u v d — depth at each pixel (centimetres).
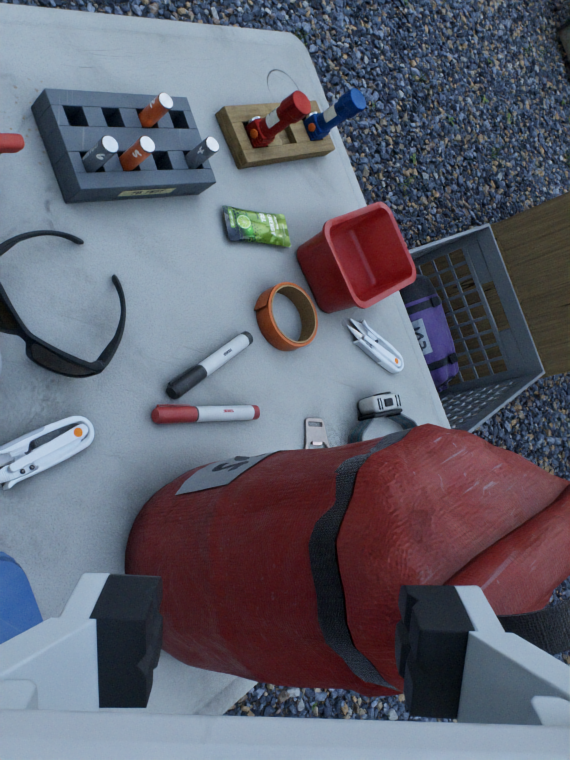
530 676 10.1
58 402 63.0
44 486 60.5
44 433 60.1
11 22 68.4
